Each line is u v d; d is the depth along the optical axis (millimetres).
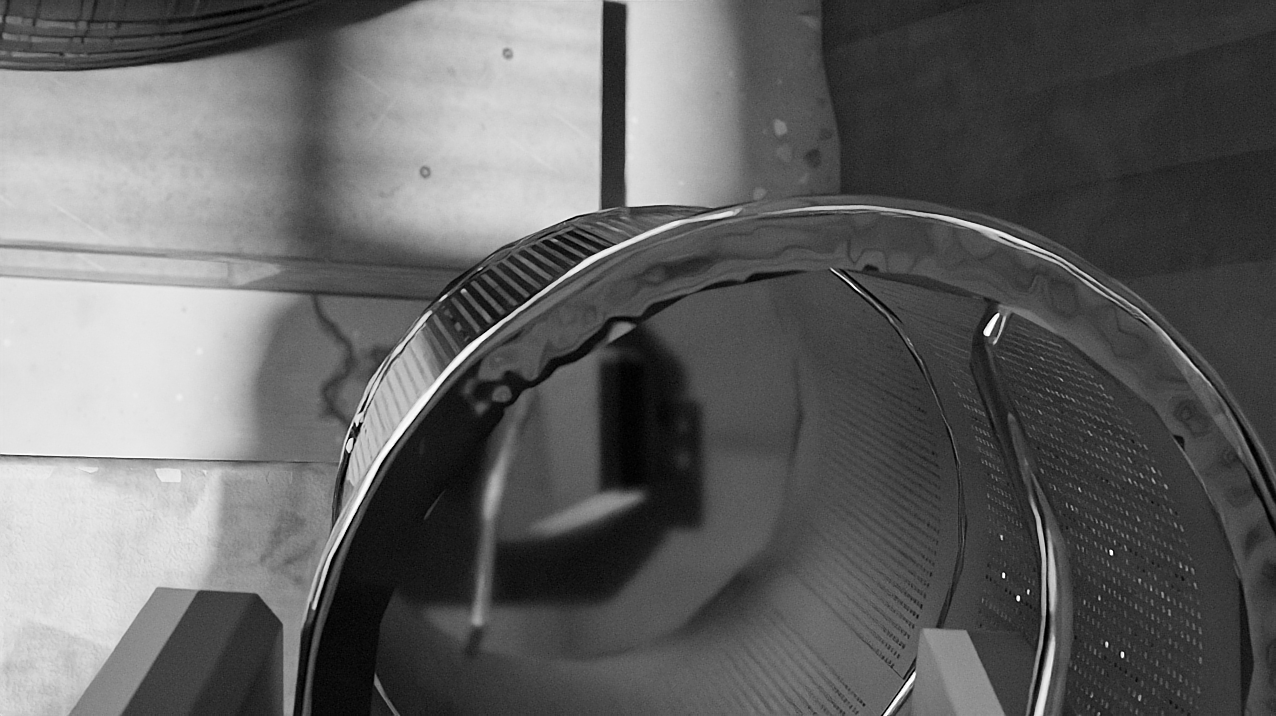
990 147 1093
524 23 995
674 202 1192
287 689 273
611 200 1174
